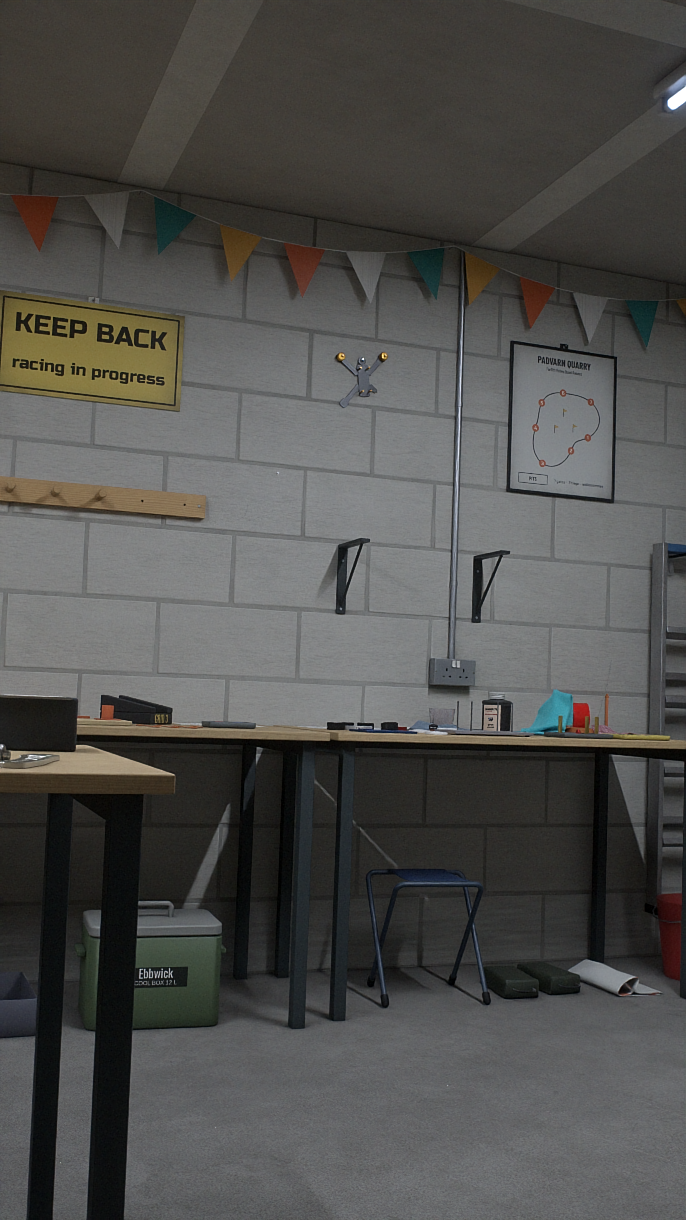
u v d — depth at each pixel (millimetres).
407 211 3817
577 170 3474
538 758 4059
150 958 3028
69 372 3587
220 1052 2848
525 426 4107
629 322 4286
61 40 2875
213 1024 3067
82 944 3127
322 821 3782
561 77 2961
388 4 2677
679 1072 2818
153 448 3667
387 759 3870
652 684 4157
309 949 3742
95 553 3588
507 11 2686
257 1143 2273
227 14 2739
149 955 3028
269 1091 2578
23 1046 2830
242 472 3759
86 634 3565
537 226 3894
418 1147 2283
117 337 3643
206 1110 2444
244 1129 2344
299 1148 2255
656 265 4195
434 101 3107
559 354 4169
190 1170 2129
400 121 3222
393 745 3814
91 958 2995
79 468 3586
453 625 3952
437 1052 2915
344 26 2773
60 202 3612
